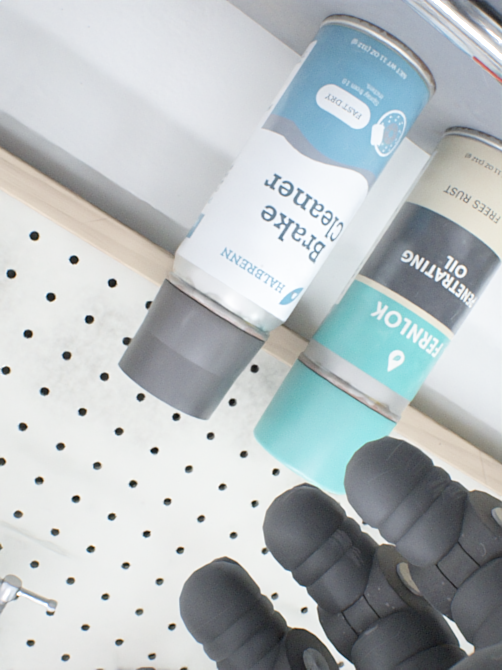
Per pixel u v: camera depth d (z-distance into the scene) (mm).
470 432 513
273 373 445
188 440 442
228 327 332
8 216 392
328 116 320
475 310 493
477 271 363
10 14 392
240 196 329
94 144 417
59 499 433
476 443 516
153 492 445
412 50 320
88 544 443
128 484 444
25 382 413
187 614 113
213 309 330
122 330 419
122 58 410
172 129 425
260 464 456
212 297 330
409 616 105
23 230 395
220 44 420
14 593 401
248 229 325
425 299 359
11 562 435
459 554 97
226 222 329
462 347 497
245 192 328
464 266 359
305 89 326
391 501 100
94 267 408
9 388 412
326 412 365
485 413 513
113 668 465
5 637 444
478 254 359
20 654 449
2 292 400
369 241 466
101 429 429
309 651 113
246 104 431
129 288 415
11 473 423
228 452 450
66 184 419
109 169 422
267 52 427
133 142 422
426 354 368
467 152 360
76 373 419
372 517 103
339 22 328
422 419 467
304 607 515
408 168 461
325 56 325
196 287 333
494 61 230
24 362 411
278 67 430
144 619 462
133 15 406
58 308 408
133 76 414
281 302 338
